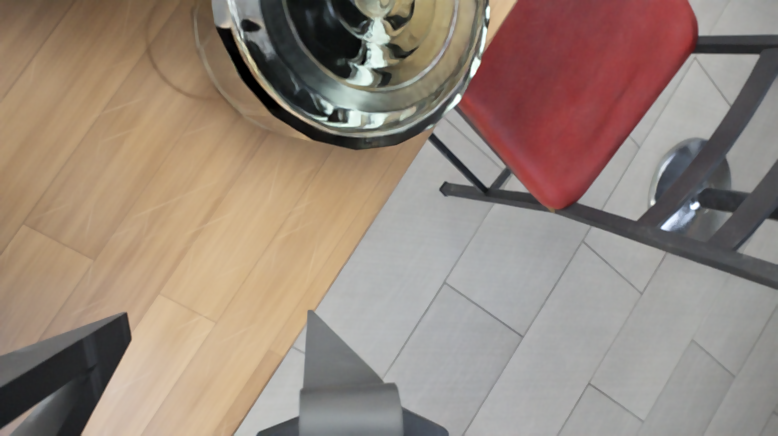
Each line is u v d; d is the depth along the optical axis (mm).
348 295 1222
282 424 391
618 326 1597
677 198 756
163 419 359
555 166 813
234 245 358
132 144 323
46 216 311
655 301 1643
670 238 707
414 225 1258
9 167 300
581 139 818
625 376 1649
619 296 1576
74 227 318
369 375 125
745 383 1912
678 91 1525
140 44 315
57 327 324
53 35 297
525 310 1441
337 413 100
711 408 1858
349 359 134
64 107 305
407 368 1321
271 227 366
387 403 102
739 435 1955
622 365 1635
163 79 323
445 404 1388
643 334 1648
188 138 335
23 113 298
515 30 735
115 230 327
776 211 1360
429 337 1331
